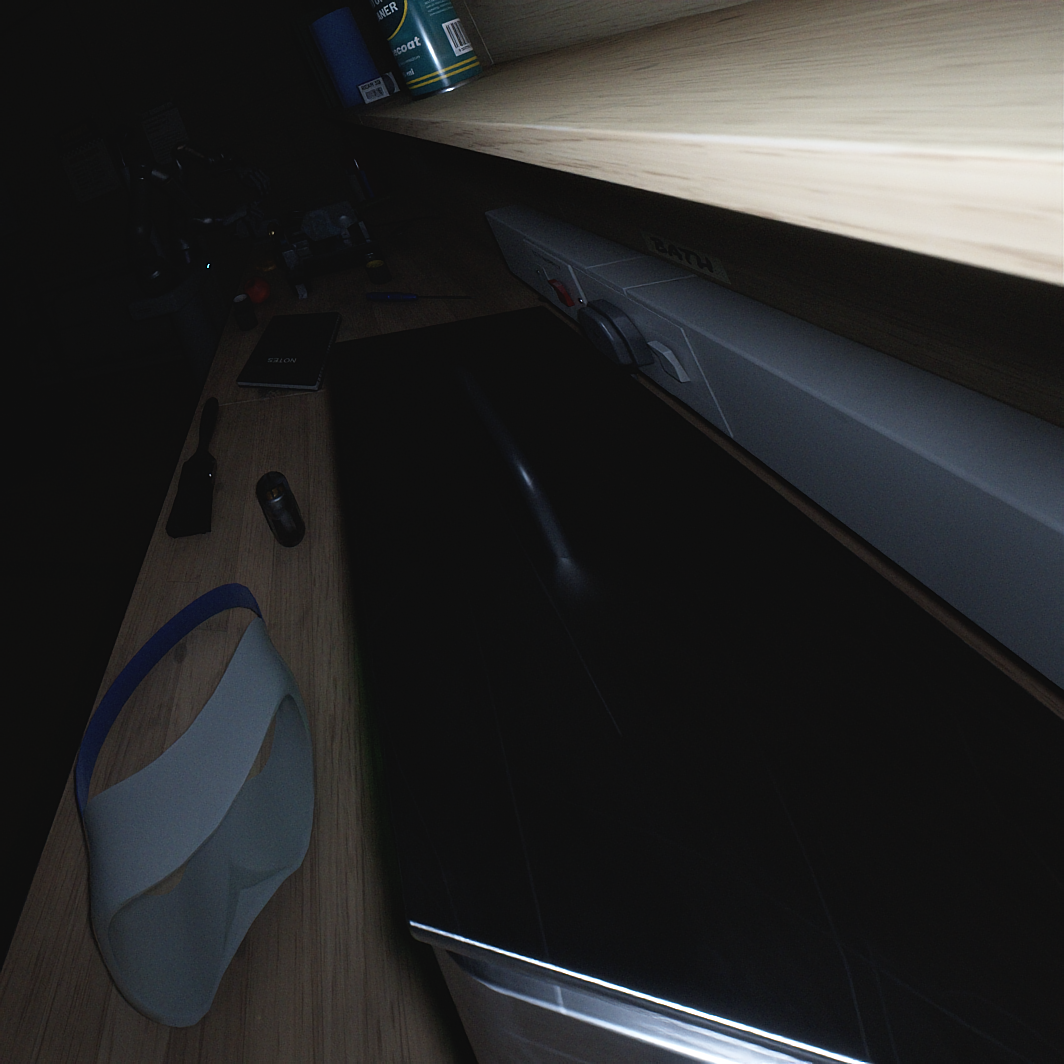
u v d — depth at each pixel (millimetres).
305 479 448
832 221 62
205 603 351
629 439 183
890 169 53
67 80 2833
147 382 2386
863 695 104
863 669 107
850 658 110
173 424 1910
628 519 156
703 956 84
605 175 108
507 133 152
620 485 168
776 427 235
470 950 93
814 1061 73
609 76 160
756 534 139
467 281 698
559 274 414
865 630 113
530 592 147
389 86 721
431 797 114
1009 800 87
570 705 120
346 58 860
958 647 105
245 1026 186
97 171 2807
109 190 2786
